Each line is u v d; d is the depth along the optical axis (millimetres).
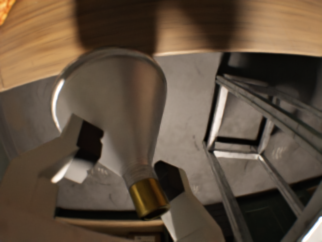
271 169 929
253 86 927
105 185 1332
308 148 315
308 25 124
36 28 124
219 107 971
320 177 1391
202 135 1184
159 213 68
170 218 81
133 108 78
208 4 123
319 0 112
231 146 1219
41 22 122
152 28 130
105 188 1343
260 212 1187
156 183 68
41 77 142
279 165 1298
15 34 123
